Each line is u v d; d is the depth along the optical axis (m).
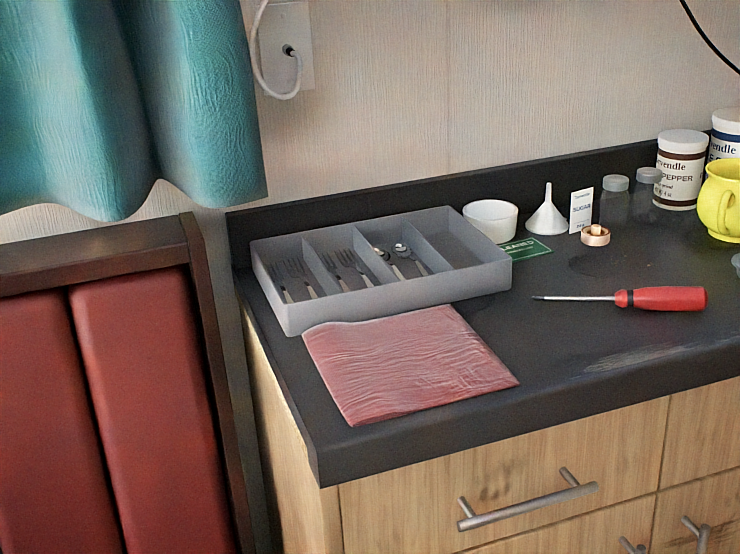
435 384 0.882
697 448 1.020
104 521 1.141
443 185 1.219
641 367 0.901
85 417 1.090
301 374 0.920
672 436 0.996
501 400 0.858
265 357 1.020
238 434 1.309
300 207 1.159
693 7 1.260
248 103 0.929
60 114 0.911
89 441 1.100
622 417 0.953
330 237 1.175
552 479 0.958
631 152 1.306
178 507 1.168
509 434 0.875
